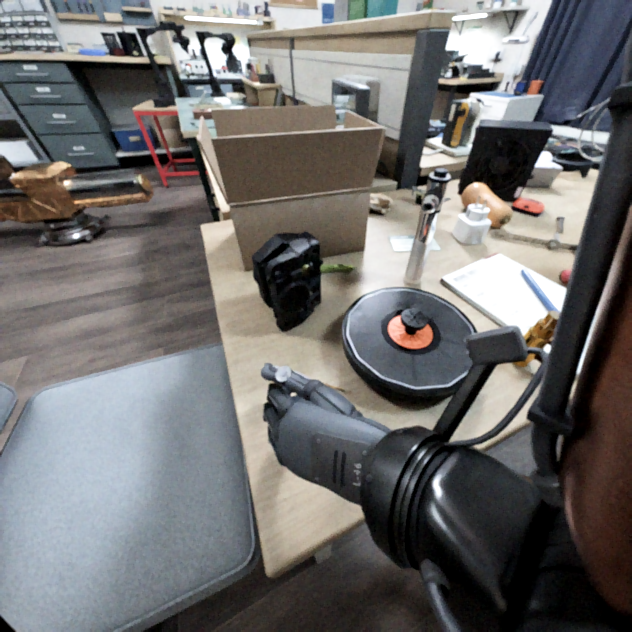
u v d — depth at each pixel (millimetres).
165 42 2807
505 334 137
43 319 1378
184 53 2902
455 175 836
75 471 483
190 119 1281
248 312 385
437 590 103
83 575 395
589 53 2171
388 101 693
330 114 497
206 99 1752
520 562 99
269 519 217
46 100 2378
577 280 68
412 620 670
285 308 323
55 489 463
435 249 507
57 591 384
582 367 77
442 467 126
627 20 1950
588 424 71
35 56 2202
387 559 743
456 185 750
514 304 391
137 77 2877
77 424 538
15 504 447
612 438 65
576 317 70
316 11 3117
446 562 104
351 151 367
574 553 89
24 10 2295
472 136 805
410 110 636
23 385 1115
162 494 465
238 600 690
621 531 65
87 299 1487
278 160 347
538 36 2407
